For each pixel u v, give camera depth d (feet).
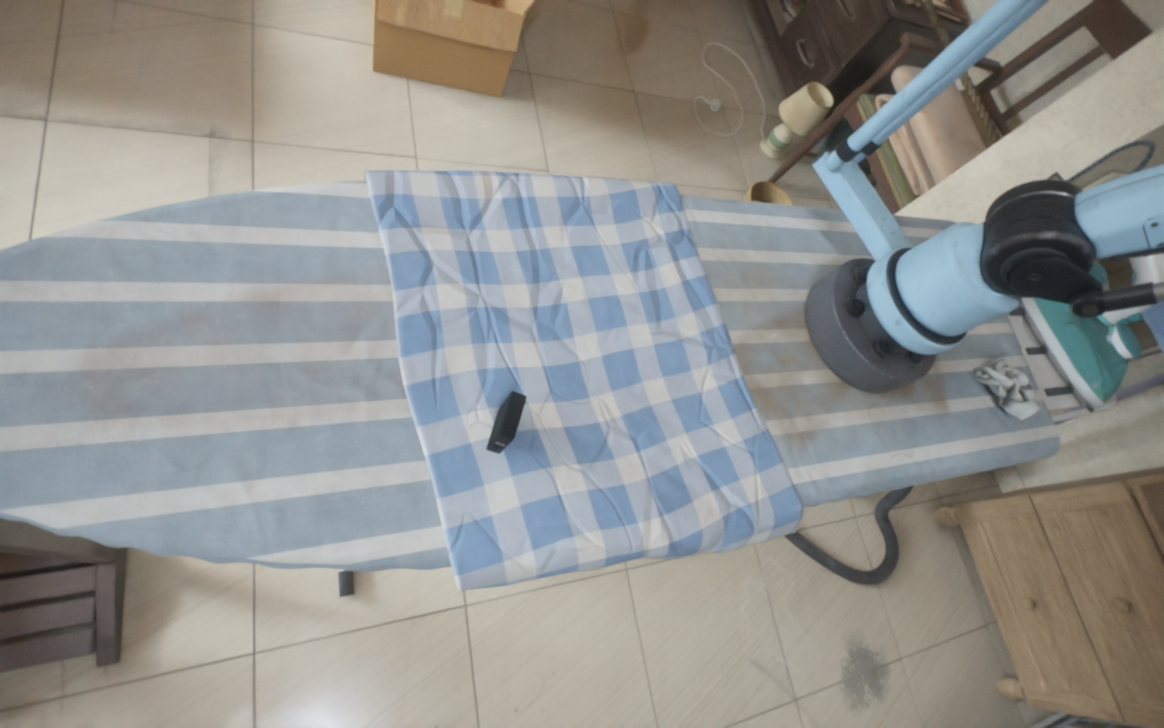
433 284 1.631
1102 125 3.326
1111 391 2.903
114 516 1.172
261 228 1.503
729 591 4.878
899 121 1.977
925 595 5.680
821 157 2.137
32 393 1.193
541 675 4.075
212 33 4.919
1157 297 1.444
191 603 3.473
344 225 1.596
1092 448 5.871
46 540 2.546
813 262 2.314
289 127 4.874
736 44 7.947
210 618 3.482
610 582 4.511
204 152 4.515
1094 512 4.767
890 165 5.537
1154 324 4.415
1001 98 6.501
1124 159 3.392
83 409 1.217
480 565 1.402
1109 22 5.150
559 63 6.444
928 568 5.823
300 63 5.147
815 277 2.285
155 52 4.659
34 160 4.027
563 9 6.807
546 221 1.868
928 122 5.219
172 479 1.232
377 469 1.398
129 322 1.308
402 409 1.473
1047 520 5.069
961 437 2.273
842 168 2.115
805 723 4.709
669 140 6.681
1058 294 1.598
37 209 3.924
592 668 4.225
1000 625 5.540
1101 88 3.322
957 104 5.455
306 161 4.821
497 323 1.664
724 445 1.815
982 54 1.730
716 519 1.693
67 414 1.203
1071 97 3.457
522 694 3.985
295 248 1.519
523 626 4.148
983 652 5.700
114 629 3.215
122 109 4.390
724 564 4.953
